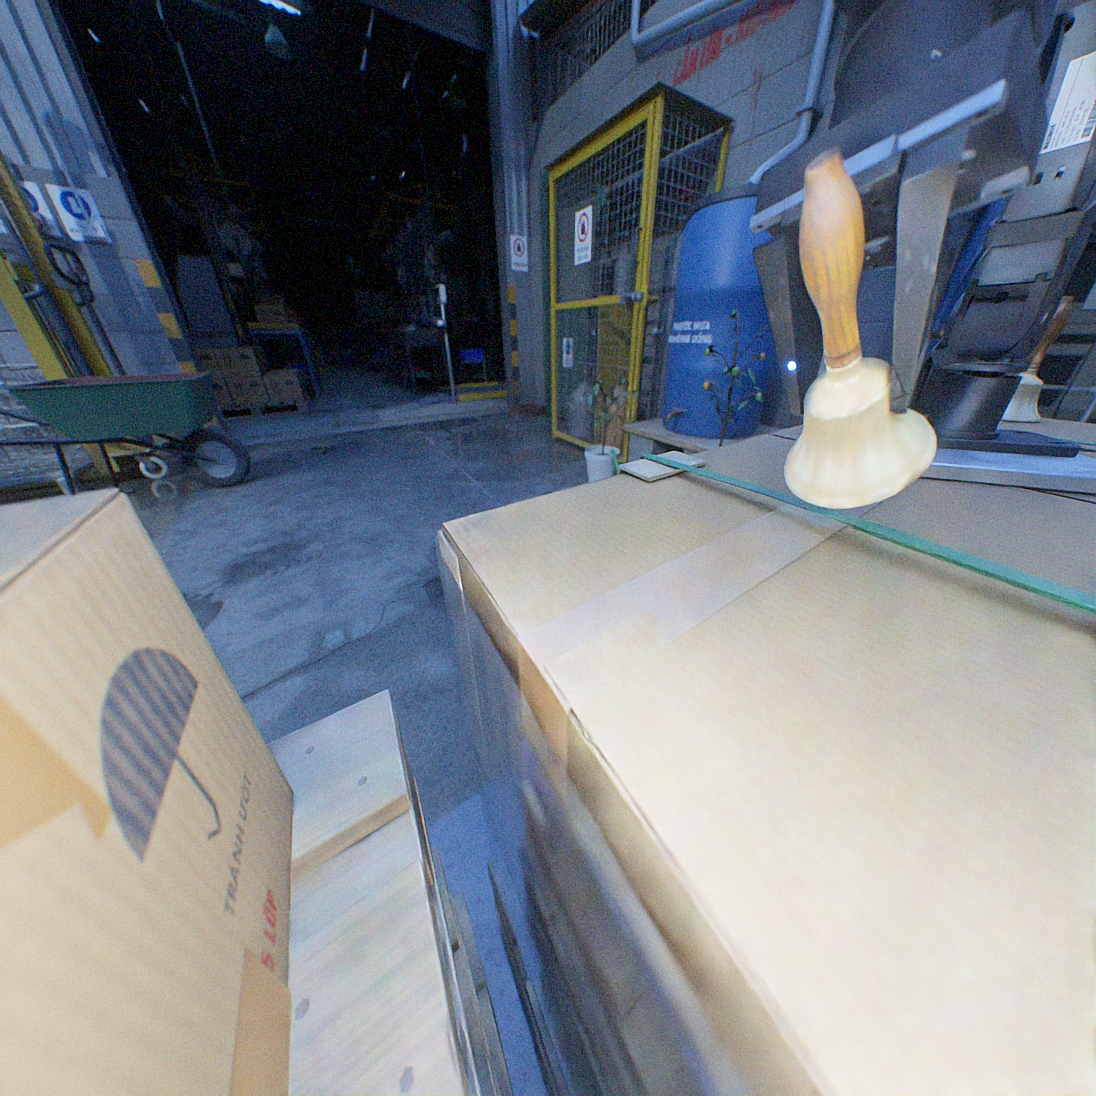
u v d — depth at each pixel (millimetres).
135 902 104
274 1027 152
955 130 139
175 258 14993
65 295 2359
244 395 4107
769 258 202
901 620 188
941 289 180
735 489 346
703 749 129
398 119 9534
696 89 2184
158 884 113
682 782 119
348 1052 158
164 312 2731
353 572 1485
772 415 2236
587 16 2931
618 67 2606
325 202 14976
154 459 2445
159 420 1927
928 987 82
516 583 218
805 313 217
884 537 239
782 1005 80
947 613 192
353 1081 152
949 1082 72
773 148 1921
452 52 6966
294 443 3307
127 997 94
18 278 1929
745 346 1693
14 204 2056
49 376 2094
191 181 4157
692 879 98
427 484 2366
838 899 95
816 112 1709
